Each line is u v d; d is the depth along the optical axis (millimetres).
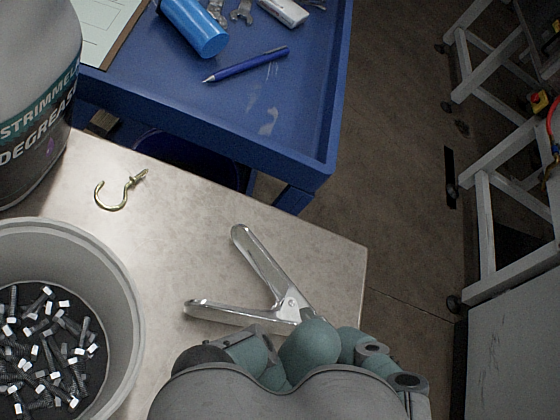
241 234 369
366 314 1512
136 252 349
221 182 785
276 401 146
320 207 1610
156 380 320
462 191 1917
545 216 1804
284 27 600
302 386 148
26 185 318
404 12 2379
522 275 1348
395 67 2101
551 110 1295
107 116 832
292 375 229
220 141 475
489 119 2243
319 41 613
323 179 489
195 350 166
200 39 498
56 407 286
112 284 278
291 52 583
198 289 354
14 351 290
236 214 388
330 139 500
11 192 307
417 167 1866
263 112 524
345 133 1792
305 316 358
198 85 509
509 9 3156
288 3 597
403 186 1792
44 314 307
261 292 370
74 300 317
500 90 2434
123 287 270
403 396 212
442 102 2111
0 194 301
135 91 441
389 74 2058
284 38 590
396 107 1974
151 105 451
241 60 546
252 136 465
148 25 522
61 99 286
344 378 142
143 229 357
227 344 179
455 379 1514
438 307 1628
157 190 373
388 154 1832
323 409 136
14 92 233
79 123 820
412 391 216
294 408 143
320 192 1635
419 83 2121
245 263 375
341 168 1713
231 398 140
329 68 590
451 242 1773
